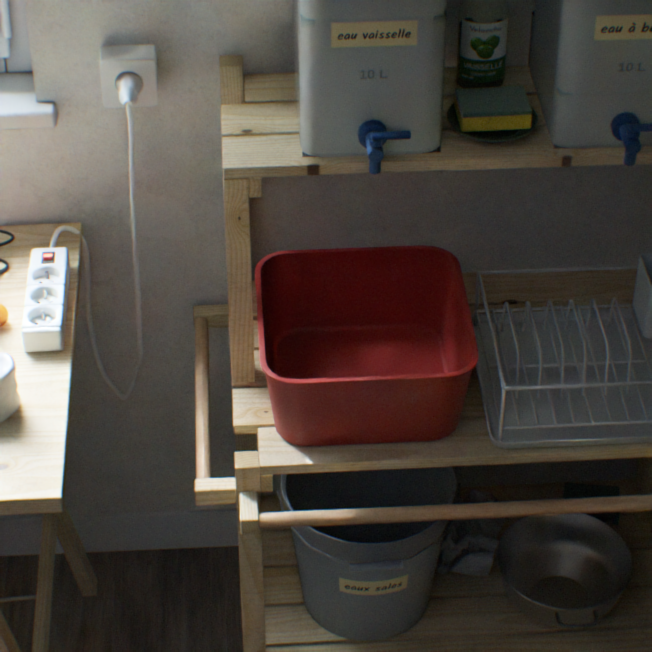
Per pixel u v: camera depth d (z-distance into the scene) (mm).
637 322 2659
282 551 2948
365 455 2436
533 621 2827
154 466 3021
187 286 2774
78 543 3000
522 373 2566
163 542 3130
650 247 2785
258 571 2552
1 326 2466
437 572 2911
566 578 2883
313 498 2842
